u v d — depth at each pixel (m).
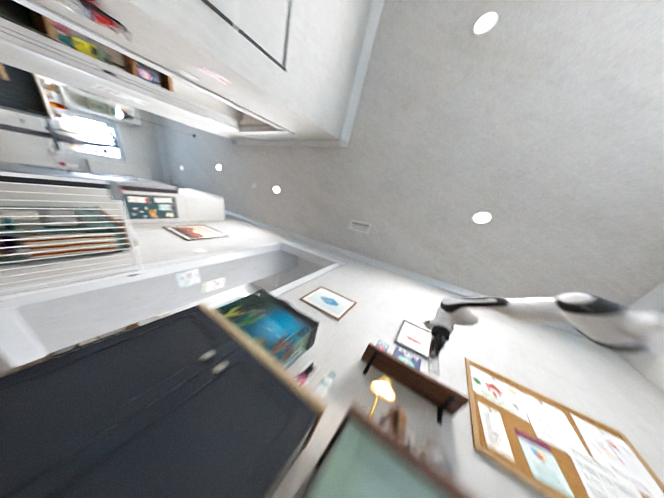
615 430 0.929
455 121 1.899
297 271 3.862
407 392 0.961
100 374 0.556
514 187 1.794
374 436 0.431
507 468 0.718
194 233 2.808
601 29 1.338
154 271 1.738
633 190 1.443
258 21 1.266
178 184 5.858
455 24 1.720
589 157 1.513
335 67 1.930
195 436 0.460
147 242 2.241
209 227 3.214
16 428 0.425
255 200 3.990
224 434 0.472
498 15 1.572
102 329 1.716
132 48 1.222
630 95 1.345
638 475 0.768
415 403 0.914
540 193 1.712
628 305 1.607
